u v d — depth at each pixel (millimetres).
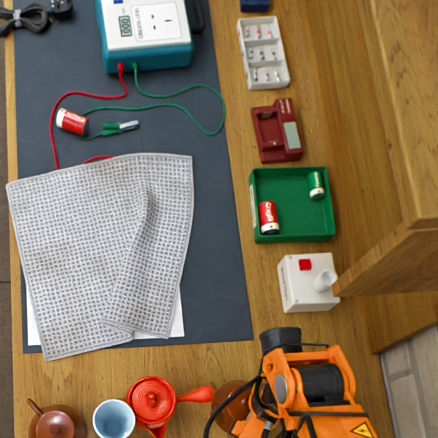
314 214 961
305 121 1011
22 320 916
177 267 935
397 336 822
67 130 1003
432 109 455
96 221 953
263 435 700
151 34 978
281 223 957
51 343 903
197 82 1027
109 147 994
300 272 891
